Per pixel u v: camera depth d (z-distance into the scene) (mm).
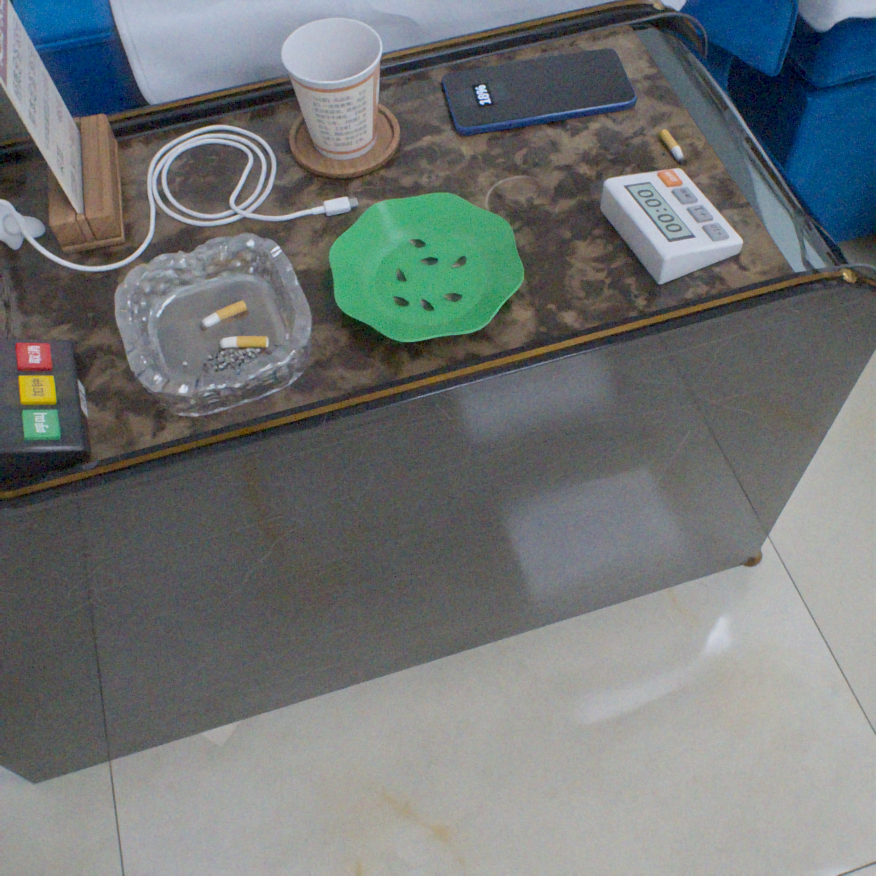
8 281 739
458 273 720
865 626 1109
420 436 696
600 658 1100
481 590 972
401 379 663
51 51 821
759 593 1134
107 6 839
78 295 729
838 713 1058
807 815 1005
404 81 845
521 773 1037
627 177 735
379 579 877
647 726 1058
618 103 808
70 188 720
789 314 710
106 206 730
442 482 762
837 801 1011
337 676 1052
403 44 891
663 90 827
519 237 744
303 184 783
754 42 1044
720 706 1067
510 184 774
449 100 817
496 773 1038
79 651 816
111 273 739
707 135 797
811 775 1025
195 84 866
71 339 707
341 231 754
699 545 1053
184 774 1048
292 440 651
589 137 800
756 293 690
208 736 1069
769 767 1031
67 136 748
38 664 813
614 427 773
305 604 874
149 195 777
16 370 654
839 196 1290
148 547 710
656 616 1124
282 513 727
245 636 892
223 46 843
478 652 1109
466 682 1091
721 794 1019
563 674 1092
